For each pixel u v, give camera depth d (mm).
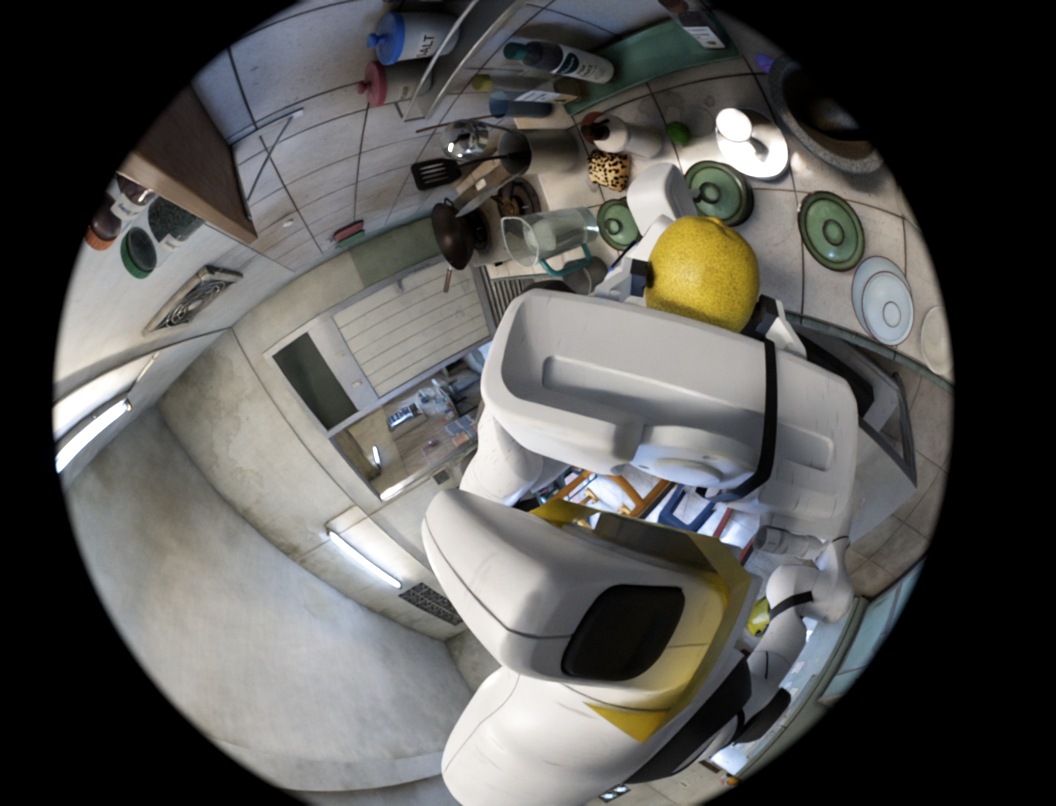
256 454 1582
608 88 257
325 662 1258
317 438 1832
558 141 395
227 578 1000
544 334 122
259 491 1648
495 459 418
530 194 703
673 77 159
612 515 89
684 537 65
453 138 297
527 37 163
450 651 3385
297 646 1150
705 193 246
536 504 569
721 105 146
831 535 54
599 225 462
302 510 1896
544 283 321
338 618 1920
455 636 3628
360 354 1718
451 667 2959
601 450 89
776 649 172
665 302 135
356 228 1062
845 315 175
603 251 570
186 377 1108
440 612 3271
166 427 1027
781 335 98
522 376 114
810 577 239
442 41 100
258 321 1361
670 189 190
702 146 232
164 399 1001
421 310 1819
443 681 2436
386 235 1631
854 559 461
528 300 131
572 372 114
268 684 608
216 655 440
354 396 1822
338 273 1564
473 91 331
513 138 424
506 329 124
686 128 214
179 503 906
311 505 1932
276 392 1574
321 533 2040
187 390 1133
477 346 2218
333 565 2185
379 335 1735
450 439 3632
